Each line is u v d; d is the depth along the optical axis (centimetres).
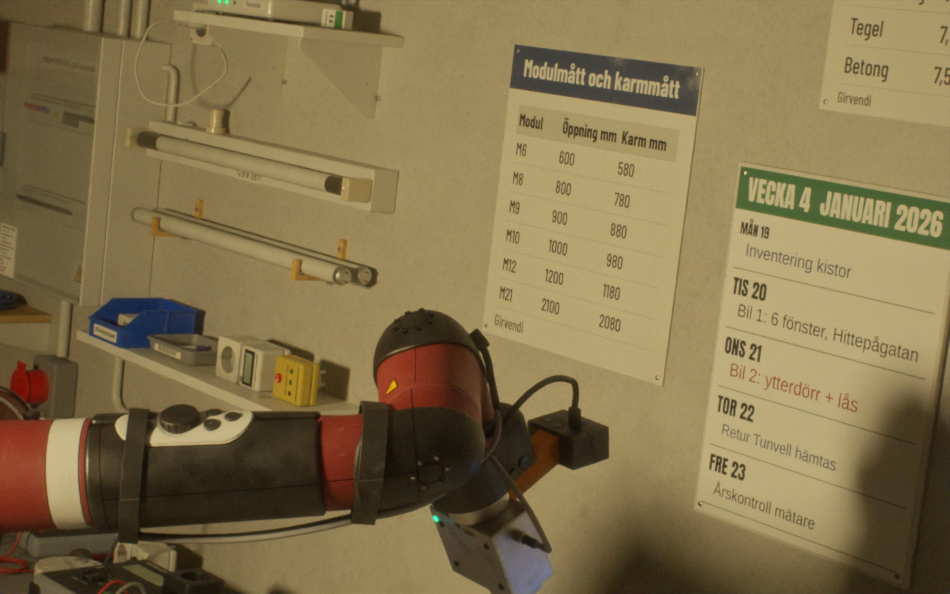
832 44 203.6
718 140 216.9
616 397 229.9
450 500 165.1
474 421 151.1
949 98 192.0
